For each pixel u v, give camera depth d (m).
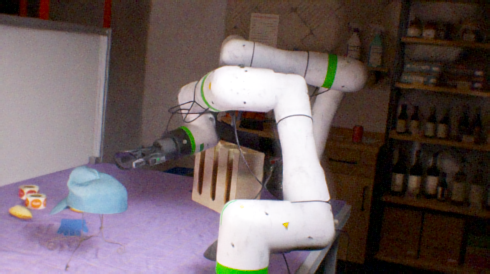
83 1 5.028
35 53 2.687
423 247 4.075
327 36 4.424
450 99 4.198
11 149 2.617
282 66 2.281
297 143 1.750
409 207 4.151
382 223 4.146
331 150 4.033
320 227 1.639
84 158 3.180
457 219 3.985
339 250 4.077
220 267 1.612
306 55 2.284
